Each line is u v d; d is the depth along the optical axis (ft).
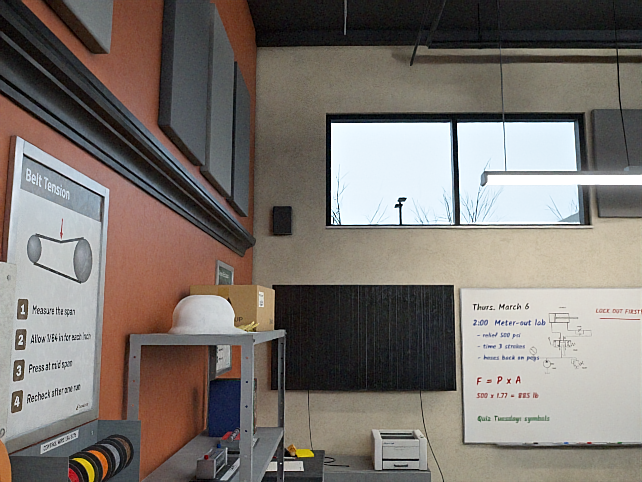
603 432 14.805
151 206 7.081
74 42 4.963
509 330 15.206
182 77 7.885
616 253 15.452
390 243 15.630
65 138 4.809
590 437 14.797
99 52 5.303
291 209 15.472
